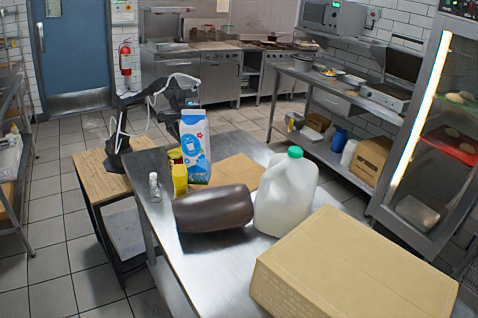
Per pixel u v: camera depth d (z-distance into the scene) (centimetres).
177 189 75.3
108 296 139.1
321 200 92.2
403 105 179.2
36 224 175.5
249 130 342.5
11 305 118.0
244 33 427.4
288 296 48.5
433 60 130.2
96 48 325.8
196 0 358.5
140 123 336.1
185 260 66.7
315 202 91.1
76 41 306.6
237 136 128.2
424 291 44.9
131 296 141.9
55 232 172.8
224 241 73.6
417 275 48.5
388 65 204.9
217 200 70.9
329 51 283.1
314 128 299.5
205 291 59.5
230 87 373.0
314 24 237.3
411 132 155.3
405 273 49.1
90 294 137.8
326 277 48.5
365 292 45.5
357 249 54.9
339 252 54.1
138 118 348.5
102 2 300.3
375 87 198.6
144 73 348.3
